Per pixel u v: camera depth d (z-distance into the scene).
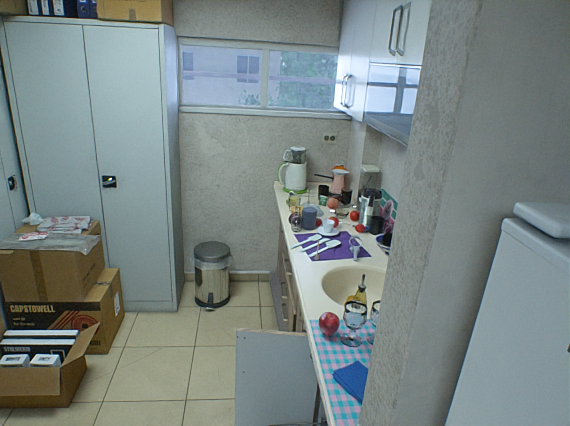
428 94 0.505
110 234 2.732
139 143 2.522
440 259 0.507
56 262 2.269
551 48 0.420
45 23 2.219
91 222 2.599
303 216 2.363
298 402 1.674
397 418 0.609
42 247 2.251
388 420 0.617
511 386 0.376
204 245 3.077
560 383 0.318
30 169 2.515
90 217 2.590
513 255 0.379
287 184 3.014
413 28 1.607
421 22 1.535
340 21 2.783
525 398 0.357
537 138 0.457
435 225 0.488
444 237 0.495
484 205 0.484
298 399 1.667
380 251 2.179
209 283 3.009
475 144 0.453
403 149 2.362
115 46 2.300
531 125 0.451
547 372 0.332
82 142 2.485
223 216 3.250
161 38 2.308
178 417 2.143
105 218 2.685
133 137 2.504
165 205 2.692
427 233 0.503
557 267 0.324
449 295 0.529
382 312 0.654
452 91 0.447
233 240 3.339
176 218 2.918
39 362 2.122
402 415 0.607
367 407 0.718
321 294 1.746
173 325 2.867
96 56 2.309
